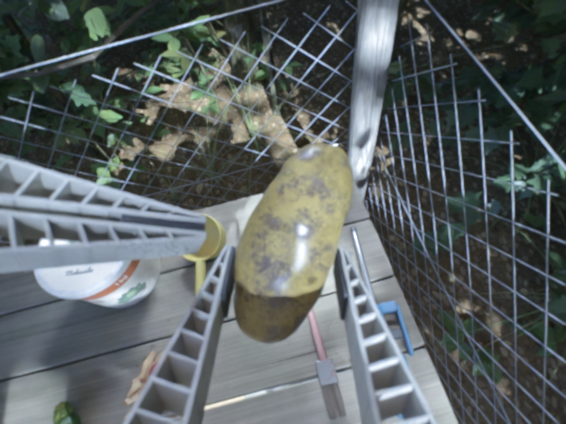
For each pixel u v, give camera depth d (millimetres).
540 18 611
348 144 890
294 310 147
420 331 1162
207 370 117
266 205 147
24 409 435
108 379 443
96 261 124
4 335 489
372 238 506
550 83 1017
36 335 484
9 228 103
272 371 428
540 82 956
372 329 133
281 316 146
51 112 1633
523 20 990
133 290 457
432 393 399
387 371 114
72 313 496
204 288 139
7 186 118
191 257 492
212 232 521
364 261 477
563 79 929
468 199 965
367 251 497
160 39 1329
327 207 143
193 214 135
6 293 522
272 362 434
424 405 98
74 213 119
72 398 436
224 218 549
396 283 468
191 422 97
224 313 144
